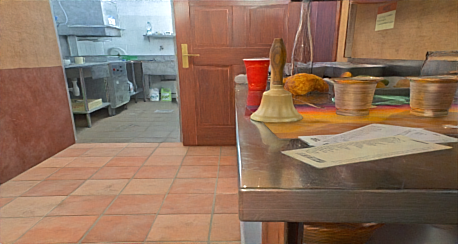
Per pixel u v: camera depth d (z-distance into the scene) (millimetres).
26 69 2743
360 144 423
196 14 2959
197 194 2203
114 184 2399
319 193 296
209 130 3264
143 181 2442
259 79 1051
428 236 806
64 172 2663
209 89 3148
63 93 3290
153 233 1750
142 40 6621
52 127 3088
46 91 3007
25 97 2718
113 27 4767
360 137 458
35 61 2867
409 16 1236
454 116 595
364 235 741
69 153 3161
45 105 2986
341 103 609
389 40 1382
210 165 2762
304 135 475
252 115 598
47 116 3012
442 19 1049
